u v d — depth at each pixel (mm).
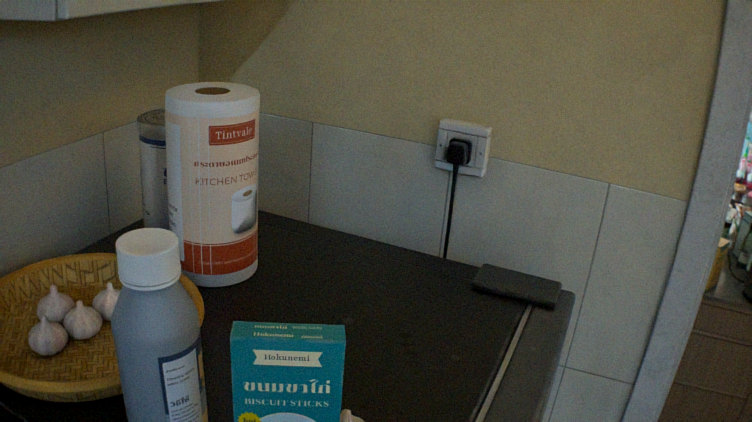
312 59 1036
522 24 875
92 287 720
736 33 734
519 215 973
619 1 804
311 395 426
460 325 718
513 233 987
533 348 683
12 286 660
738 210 2764
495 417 571
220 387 582
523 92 908
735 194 3863
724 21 740
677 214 864
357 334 688
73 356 592
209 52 1118
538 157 930
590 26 834
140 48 983
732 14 728
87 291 711
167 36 1037
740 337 2244
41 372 560
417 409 576
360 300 756
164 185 811
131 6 660
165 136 783
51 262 703
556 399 1048
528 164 941
